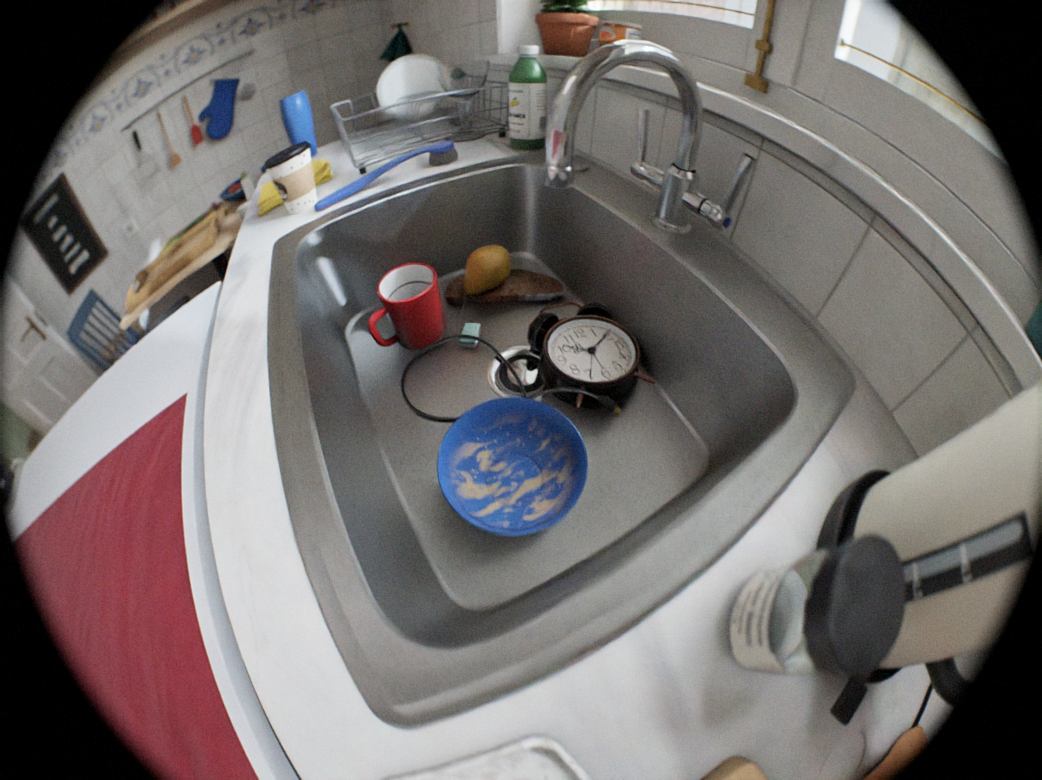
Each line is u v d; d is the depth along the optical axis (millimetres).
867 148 190
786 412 252
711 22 238
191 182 863
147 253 900
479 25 499
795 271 307
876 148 178
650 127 378
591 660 154
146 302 653
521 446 400
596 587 176
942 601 55
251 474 209
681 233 361
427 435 419
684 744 113
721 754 103
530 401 378
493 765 111
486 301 538
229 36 457
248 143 938
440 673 146
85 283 655
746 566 177
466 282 504
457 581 328
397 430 422
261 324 295
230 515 189
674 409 437
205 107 628
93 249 604
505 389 454
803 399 242
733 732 111
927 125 95
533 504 365
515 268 587
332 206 433
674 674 143
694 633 157
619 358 427
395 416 433
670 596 169
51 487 183
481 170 464
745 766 83
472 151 526
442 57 720
